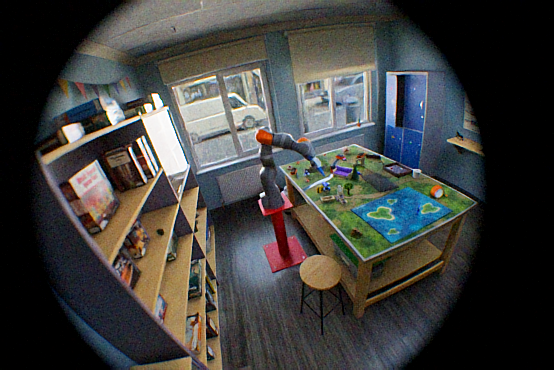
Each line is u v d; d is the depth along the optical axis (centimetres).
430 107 253.9
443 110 261.0
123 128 146.2
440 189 154.4
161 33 187.2
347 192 193.7
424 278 184.5
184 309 126.6
